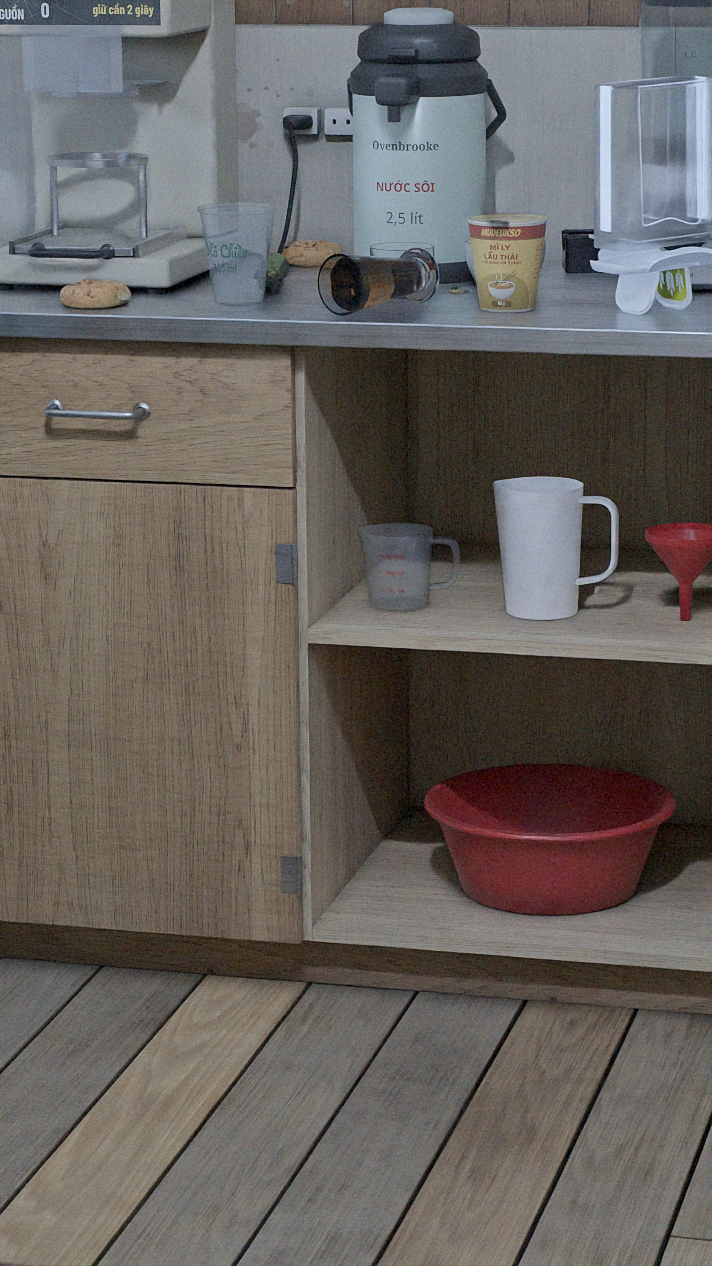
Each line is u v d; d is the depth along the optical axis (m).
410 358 4.449
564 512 3.996
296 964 4.161
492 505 4.471
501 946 4.038
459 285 4.141
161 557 4.003
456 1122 3.725
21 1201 3.502
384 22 4.151
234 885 4.087
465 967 4.103
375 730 4.380
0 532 4.050
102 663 4.058
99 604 4.040
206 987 4.151
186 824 4.083
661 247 4.049
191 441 3.956
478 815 4.322
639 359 4.369
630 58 4.284
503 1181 3.541
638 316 3.859
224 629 4.006
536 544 4.001
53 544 4.035
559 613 4.031
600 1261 3.341
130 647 4.043
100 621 4.045
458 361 4.433
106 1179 3.557
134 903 4.128
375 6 4.450
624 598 4.144
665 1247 3.413
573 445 4.421
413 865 4.341
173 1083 3.831
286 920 4.081
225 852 4.079
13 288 4.151
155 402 3.956
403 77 4.025
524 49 4.316
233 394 3.928
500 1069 3.864
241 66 4.420
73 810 4.118
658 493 4.408
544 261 4.369
